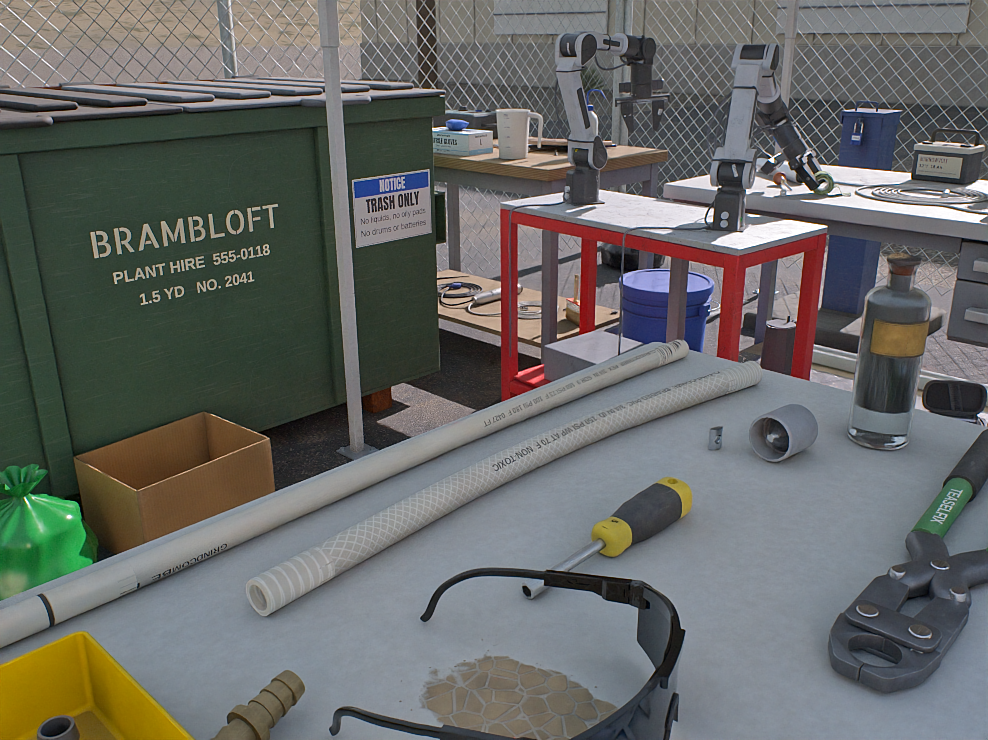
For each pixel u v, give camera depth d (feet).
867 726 1.660
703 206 8.001
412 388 10.462
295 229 8.406
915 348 2.629
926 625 1.836
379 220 9.081
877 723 1.667
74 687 1.684
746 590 2.066
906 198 7.483
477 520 2.369
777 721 1.674
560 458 2.709
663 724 1.517
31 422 7.099
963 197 7.523
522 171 9.566
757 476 2.592
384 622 1.962
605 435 2.800
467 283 12.533
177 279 7.689
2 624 1.862
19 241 6.657
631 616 1.976
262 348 8.455
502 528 2.330
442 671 1.810
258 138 7.918
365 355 9.367
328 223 8.565
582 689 1.754
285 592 1.980
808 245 7.063
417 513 2.275
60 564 6.221
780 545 2.245
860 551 2.217
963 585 1.976
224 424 7.826
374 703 1.725
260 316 8.358
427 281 9.741
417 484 2.559
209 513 7.149
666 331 8.964
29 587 6.084
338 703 1.726
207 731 1.659
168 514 6.855
